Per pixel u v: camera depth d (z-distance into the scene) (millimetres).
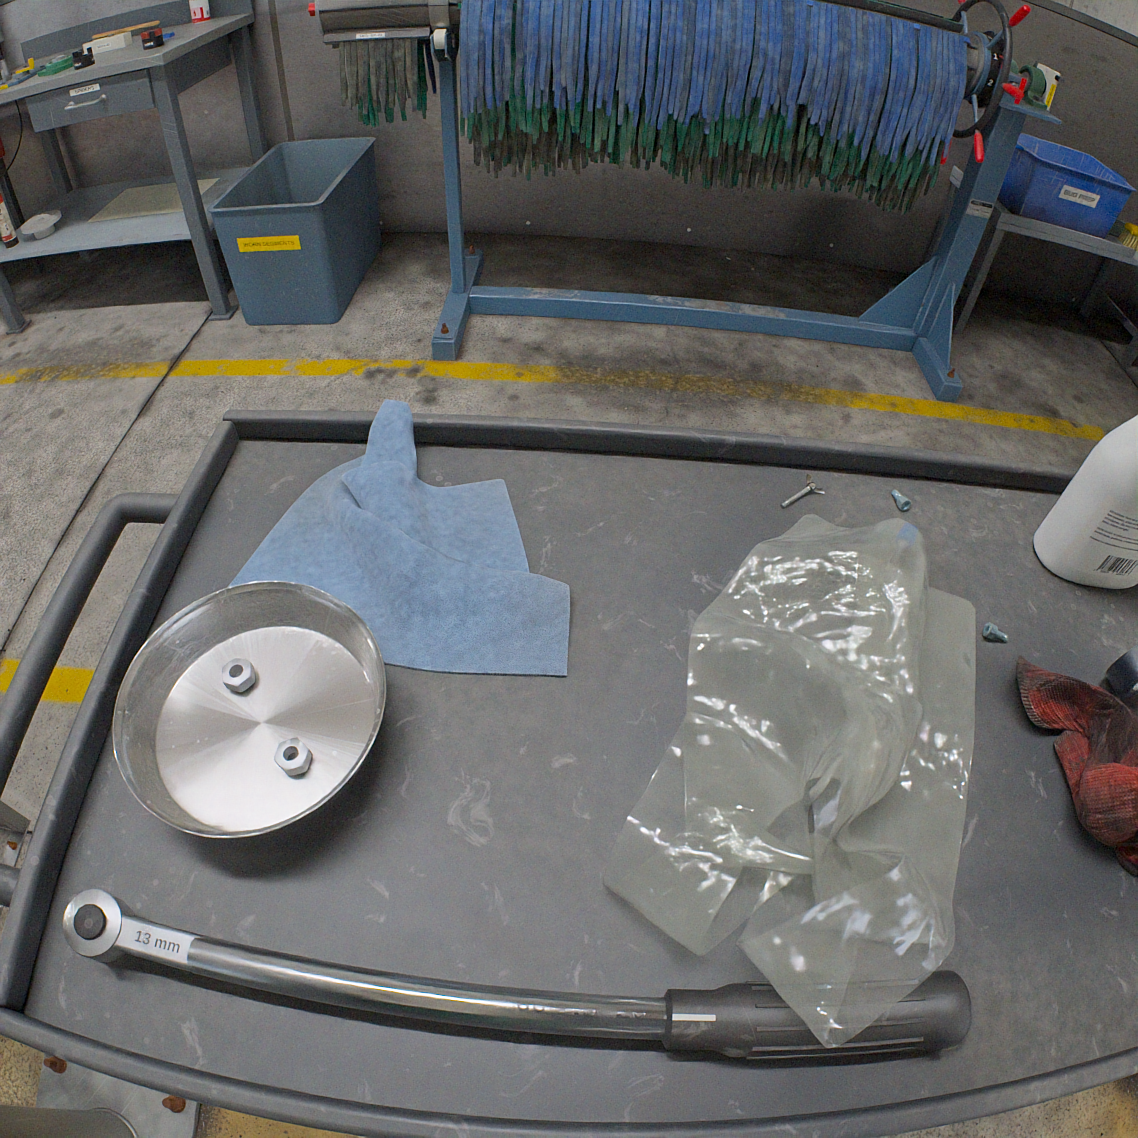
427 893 319
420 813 345
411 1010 261
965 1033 252
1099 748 359
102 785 336
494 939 307
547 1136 235
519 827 344
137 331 2093
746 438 510
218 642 387
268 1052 263
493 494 487
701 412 1898
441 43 1464
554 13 1378
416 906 315
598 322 2164
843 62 1410
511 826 344
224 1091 233
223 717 358
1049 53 1802
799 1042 254
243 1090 235
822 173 1694
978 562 474
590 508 486
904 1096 260
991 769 371
